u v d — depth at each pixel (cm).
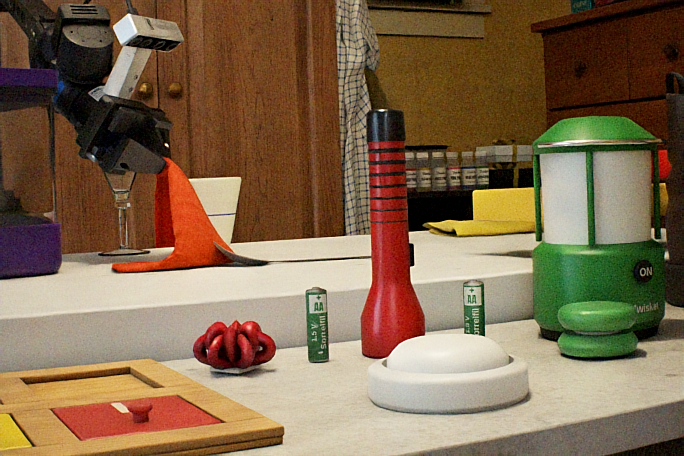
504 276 83.4
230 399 53.2
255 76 251.0
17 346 67.0
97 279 91.1
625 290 69.2
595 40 265.9
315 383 61.2
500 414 51.0
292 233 256.0
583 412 50.3
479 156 320.6
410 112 336.1
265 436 46.6
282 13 253.6
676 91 238.8
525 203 94.4
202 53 245.1
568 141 69.5
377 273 69.2
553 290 71.4
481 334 68.4
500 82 350.9
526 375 54.2
